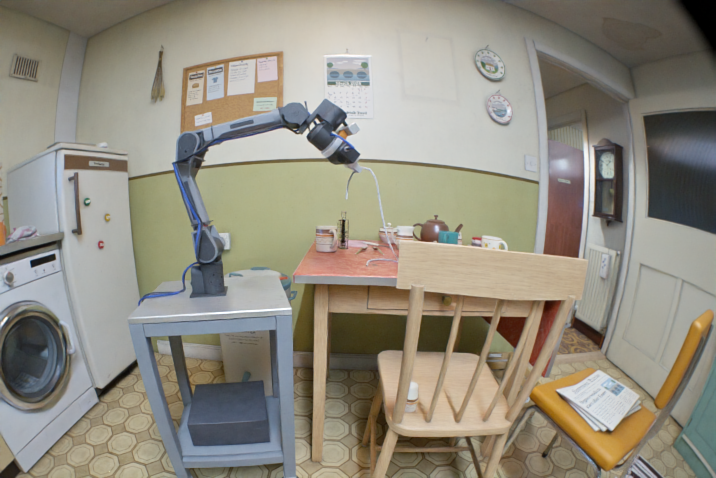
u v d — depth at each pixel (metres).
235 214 1.504
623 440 0.357
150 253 1.634
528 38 0.904
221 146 1.397
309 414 1.311
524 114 1.108
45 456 0.842
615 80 0.801
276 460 0.827
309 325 1.647
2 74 0.681
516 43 0.953
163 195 1.514
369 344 1.638
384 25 1.074
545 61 0.982
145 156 1.452
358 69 1.183
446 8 0.965
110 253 1.324
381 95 1.220
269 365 1.295
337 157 0.685
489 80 1.085
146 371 0.663
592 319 1.688
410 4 0.996
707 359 0.414
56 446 0.918
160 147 1.427
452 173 1.295
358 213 1.427
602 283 1.565
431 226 1.184
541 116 1.073
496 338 1.528
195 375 1.610
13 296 0.778
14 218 1.023
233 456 0.814
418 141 1.271
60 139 1.319
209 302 0.721
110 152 1.212
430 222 1.200
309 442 1.135
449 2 0.943
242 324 0.672
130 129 1.405
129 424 1.160
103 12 0.970
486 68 1.058
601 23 0.506
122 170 1.329
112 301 1.359
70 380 1.082
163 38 1.197
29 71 0.856
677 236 0.699
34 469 0.753
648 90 0.607
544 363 0.474
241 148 1.390
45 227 1.010
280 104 1.283
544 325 0.784
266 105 1.297
